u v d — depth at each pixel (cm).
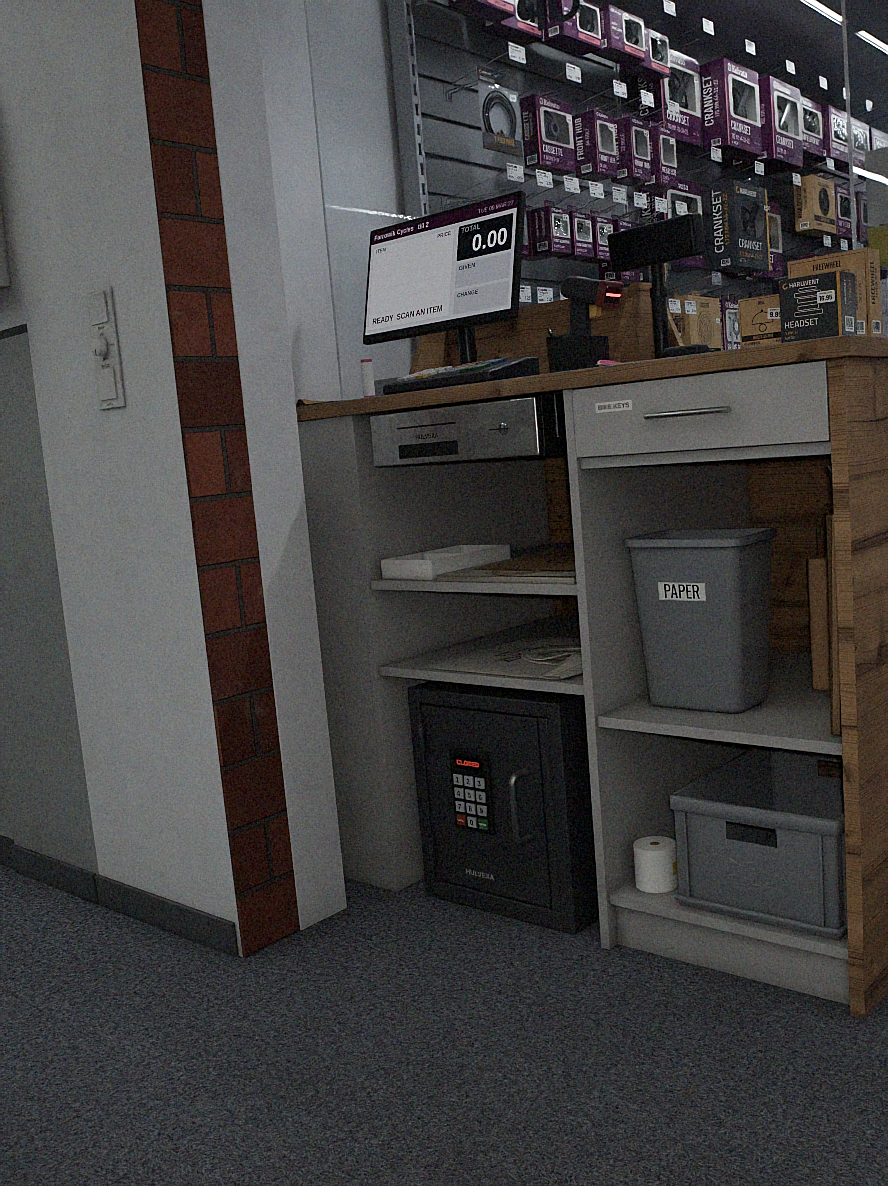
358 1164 145.4
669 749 215.2
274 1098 162.5
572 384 185.9
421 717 225.9
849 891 168.1
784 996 178.8
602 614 196.0
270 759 213.6
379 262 254.4
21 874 265.0
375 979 197.3
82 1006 195.9
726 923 184.7
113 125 196.6
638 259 232.3
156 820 223.0
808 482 228.9
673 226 223.8
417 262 246.3
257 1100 162.3
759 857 180.8
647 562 193.3
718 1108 150.7
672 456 177.7
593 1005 181.6
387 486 230.8
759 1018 172.9
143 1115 160.6
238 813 208.1
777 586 237.0
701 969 190.4
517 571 210.9
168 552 205.6
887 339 165.7
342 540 230.0
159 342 197.5
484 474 254.7
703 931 190.2
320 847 223.8
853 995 170.2
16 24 212.1
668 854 197.7
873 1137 141.3
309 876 221.7
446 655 235.5
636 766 206.1
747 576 186.0
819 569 197.1
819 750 169.0
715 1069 160.1
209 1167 147.3
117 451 211.5
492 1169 142.1
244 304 205.9
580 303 200.9
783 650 237.4
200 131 197.5
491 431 199.2
